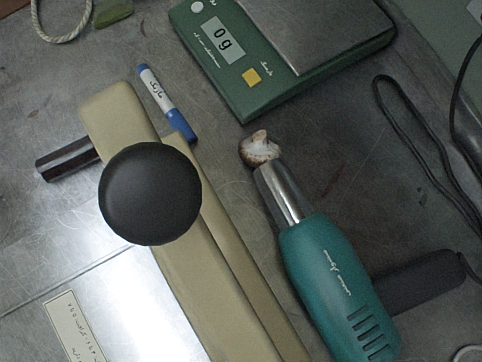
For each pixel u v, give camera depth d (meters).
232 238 0.343
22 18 0.494
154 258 0.344
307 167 0.439
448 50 0.410
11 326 0.323
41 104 0.456
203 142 0.445
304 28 0.430
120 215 0.151
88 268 0.332
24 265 0.339
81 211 0.354
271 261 0.411
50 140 0.443
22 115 0.452
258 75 0.427
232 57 0.438
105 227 0.351
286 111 0.457
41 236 0.347
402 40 0.461
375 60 0.480
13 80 0.466
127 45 0.480
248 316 0.212
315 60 0.418
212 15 0.451
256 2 0.439
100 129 0.179
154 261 0.344
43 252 0.343
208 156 0.441
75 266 0.340
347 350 0.328
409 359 0.383
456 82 0.396
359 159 0.443
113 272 0.340
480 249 0.416
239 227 0.420
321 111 0.458
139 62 0.473
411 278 0.354
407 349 0.386
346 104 0.462
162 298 0.335
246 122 0.439
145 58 0.474
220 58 0.441
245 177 0.435
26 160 0.436
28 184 0.428
